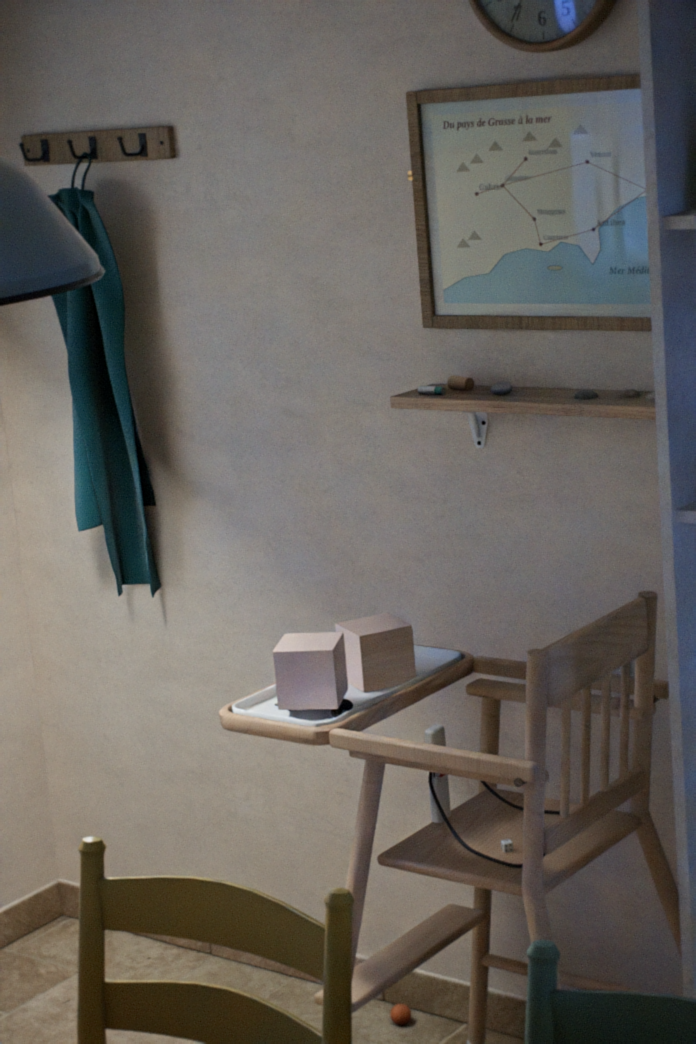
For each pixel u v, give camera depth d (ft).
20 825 13.861
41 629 13.715
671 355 8.695
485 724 10.825
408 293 11.187
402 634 10.629
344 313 11.494
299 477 11.985
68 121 12.472
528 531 11.059
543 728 9.280
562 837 9.590
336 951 6.760
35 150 12.631
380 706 10.241
